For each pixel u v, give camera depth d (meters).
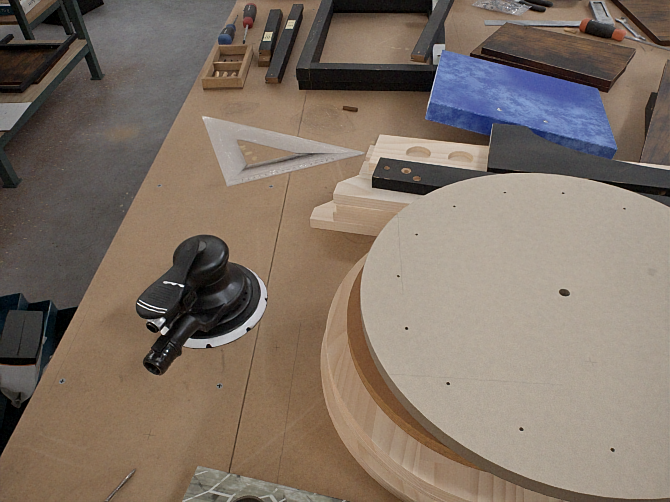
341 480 0.558
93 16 3.469
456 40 1.307
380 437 0.513
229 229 0.844
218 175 0.947
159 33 3.235
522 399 0.459
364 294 0.549
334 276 0.764
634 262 0.567
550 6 1.425
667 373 0.471
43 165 2.280
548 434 0.435
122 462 0.580
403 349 0.499
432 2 1.341
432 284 0.555
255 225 0.848
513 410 0.452
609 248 0.583
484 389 0.467
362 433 0.523
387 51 1.277
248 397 0.631
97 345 0.692
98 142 2.393
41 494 0.559
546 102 0.996
